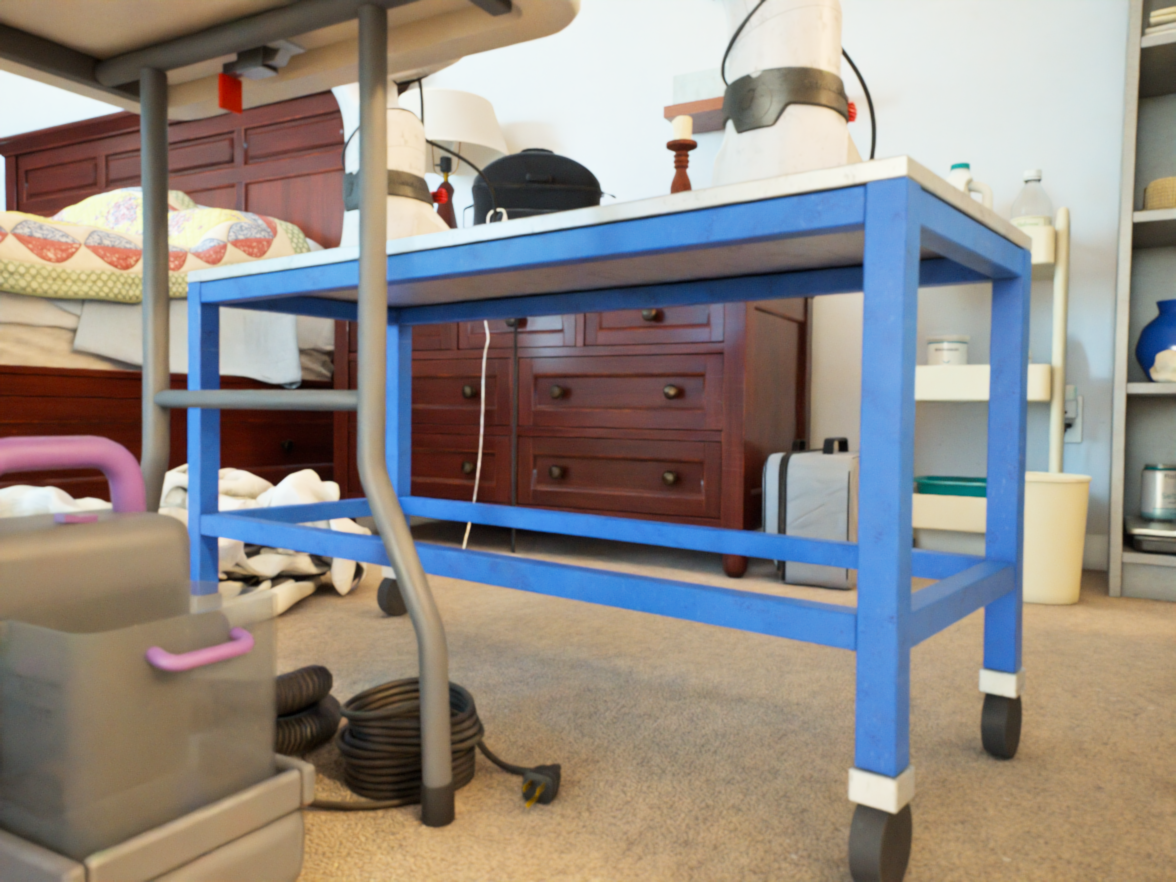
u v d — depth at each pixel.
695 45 2.610
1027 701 1.138
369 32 0.765
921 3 2.311
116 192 2.978
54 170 3.873
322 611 1.577
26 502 1.321
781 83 0.858
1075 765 0.935
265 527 1.162
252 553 1.739
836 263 1.029
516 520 1.365
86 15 0.865
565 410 2.136
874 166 0.666
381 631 1.440
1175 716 1.096
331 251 1.068
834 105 0.871
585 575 0.839
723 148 0.920
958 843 0.759
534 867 0.706
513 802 0.821
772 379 2.117
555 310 1.312
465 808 0.808
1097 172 2.128
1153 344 1.922
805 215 0.701
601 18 2.757
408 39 0.866
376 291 0.772
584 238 0.835
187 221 2.693
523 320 2.199
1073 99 2.150
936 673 1.252
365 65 0.767
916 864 0.722
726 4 0.914
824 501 1.829
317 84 0.965
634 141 2.709
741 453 1.917
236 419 2.545
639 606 0.802
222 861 0.599
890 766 0.664
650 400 2.035
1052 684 1.213
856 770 0.676
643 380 2.043
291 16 0.811
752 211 0.729
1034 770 0.919
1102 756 0.961
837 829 0.779
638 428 2.188
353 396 0.786
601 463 2.099
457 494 2.296
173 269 2.432
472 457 2.281
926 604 0.722
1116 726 1.055
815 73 0.859
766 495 1.889
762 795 0.844
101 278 2.244
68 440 0.677
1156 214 1.770
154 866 0.556
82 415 2.165
